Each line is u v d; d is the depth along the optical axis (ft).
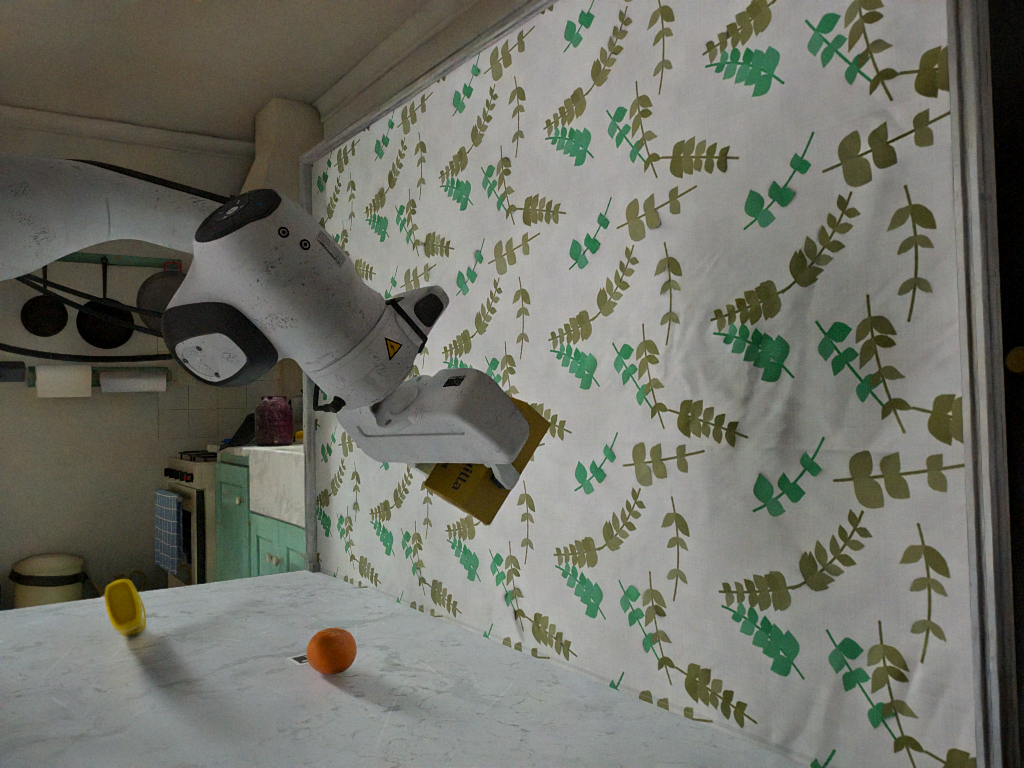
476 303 4.130
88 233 2.437
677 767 2.578
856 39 2.434
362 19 10.617
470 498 2.423
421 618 4.450
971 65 2.102
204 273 2.088
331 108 13.187
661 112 3.084
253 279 2.022
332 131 13.293
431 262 4.501
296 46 11.365
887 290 2.355
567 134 3.540
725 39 2.836
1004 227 3.454
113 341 14.051
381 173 5.002
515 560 3.852
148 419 14.429
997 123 3.477
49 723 3.059
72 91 12.766
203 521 11.965
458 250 4.271
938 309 2.236
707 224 2.901
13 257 2.281
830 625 2.503
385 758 2.691
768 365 2.689
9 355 13.346
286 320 2.079
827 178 2.513
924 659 2.266
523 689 3.311
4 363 4.765
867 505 2.404
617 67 3.282
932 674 2.248
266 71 12.182
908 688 2.303
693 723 2.926
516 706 3.127
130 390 13.920
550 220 3.637
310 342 2.130
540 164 3.697
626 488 3.238
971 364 2.109
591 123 3.411
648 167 3.140
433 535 4.481
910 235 2.300
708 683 2.895
